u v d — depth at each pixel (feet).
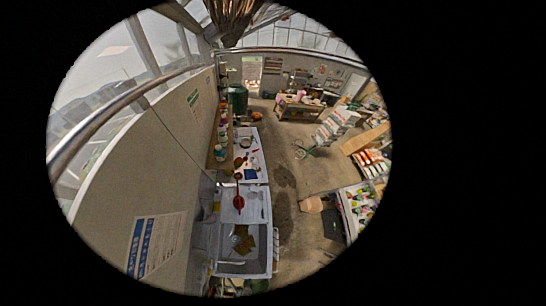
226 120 2.543
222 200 2.917
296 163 5.783
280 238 3.160
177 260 0.628
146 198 0.543
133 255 0.277
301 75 8.962
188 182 1.248
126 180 0.423
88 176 0.273
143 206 0.500
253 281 1.849
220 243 2.154
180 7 0.752
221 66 4.001
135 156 0.505
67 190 0.258
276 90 11.822
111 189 0.326
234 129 5.025
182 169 1.114
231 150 2.311
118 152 0.393
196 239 1.280
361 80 4.977
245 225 2.792
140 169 0.536
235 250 2.149
